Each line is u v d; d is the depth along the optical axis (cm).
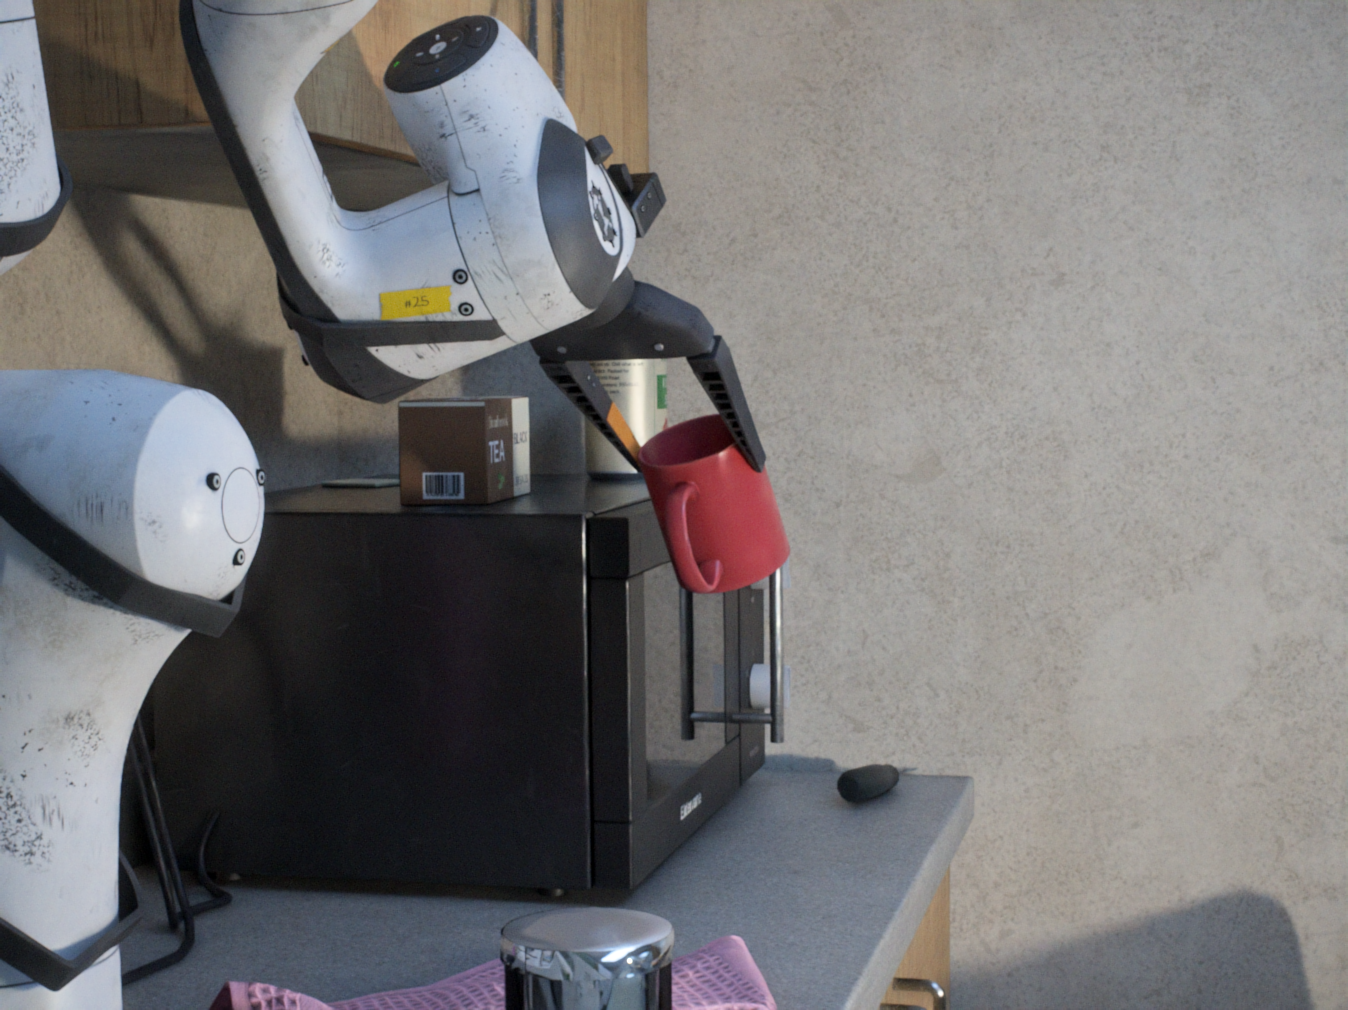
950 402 201.5
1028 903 203.1
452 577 156.8
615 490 179.5
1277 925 197.9
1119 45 195.7
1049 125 197.6
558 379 143.3
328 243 115.4
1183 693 198.4
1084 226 197.5
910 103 200.4
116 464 85.1
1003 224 199.2
